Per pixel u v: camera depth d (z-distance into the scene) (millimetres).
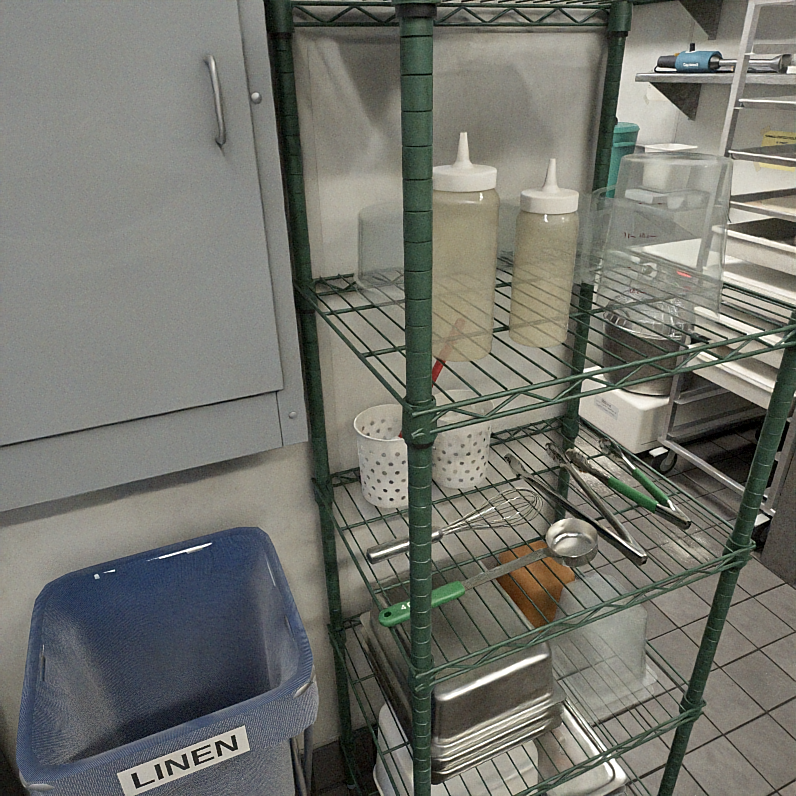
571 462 1147
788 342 787
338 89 892
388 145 954
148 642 1072
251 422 895
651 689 1778
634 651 1893
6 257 681
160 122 685
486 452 1091
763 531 2235
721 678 1804
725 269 2217
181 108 687
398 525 1292
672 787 1248
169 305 770
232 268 782
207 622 1106
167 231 734
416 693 795
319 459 1097
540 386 647
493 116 1001
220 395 846
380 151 953
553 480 1422
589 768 1059
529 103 1016
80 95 647
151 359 789
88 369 764
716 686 1781
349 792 1544
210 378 831
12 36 606
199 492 1076
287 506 1161
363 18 866
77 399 774
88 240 705
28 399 751
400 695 1080
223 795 902
